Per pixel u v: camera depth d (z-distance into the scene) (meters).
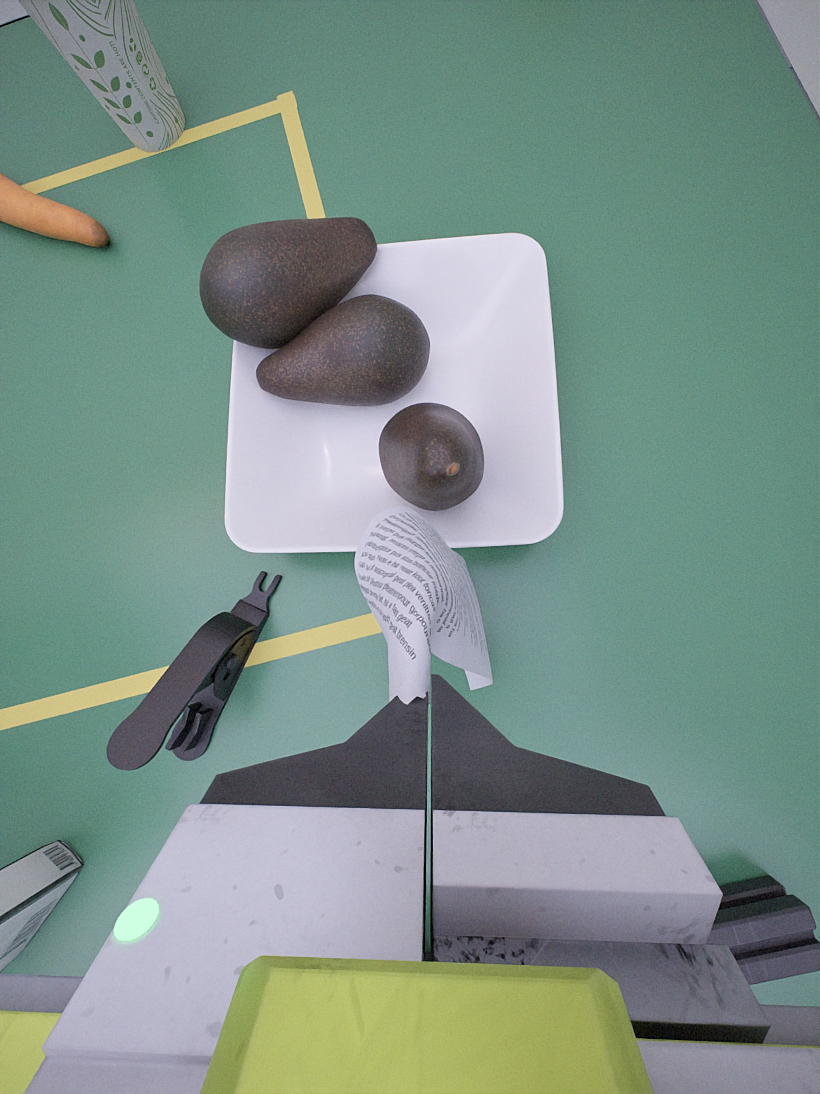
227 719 0.300
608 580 0.291
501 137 0.354
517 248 0.285
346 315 0.260
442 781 0.075
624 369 0.313
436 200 0.350
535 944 0.059
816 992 0.244
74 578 0.328
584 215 0.335
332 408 0.321
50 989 0.059
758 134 0.332
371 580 0.157
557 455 0.257
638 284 0.322
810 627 0.274
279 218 0.362
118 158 0.389
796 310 0.307
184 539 0.325
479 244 0.286
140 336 0.357
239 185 0.371
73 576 0.329
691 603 0.283
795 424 0.295
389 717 0.100
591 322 0.321
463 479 0.207
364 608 0.303
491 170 0.350
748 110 0.336
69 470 0.343
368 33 0.384
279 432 0.300
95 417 0.349
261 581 0.310
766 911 0.229
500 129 0.355
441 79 0.368
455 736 0.091
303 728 0.295
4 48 0.425
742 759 0.266
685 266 0.321
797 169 0.324
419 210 0.350
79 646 0.319
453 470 0.195
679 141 0.337
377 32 0.383
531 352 0.278
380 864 0.059
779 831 0.258
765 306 0.310
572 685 0.282
